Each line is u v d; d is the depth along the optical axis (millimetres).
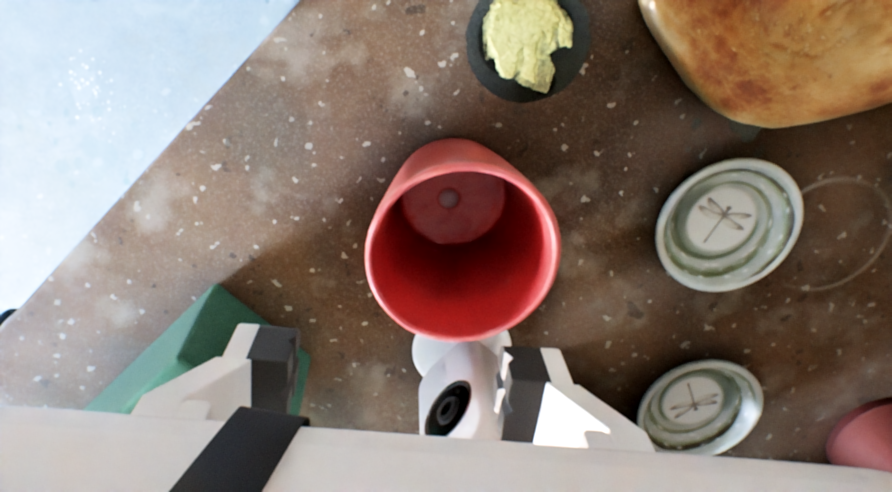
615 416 137
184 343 392
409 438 113
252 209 435
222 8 1224
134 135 1328
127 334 476
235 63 1270
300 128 411
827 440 544
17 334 473
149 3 1216
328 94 402
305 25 384
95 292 459
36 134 1320
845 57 367
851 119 420
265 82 398
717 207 436
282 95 401
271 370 145
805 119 382
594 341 492
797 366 509
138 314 468
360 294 467
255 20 1236
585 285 470
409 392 508
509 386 149
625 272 466
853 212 450
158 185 425
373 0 379
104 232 439
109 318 469
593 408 139
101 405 454
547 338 489
